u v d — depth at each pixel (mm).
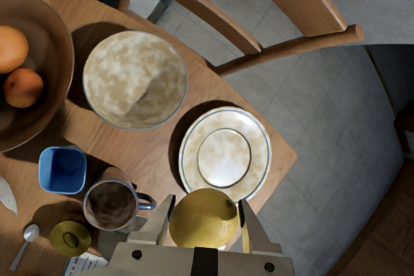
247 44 331
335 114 982
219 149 389
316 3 142
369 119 983
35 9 193
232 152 394
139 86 316
